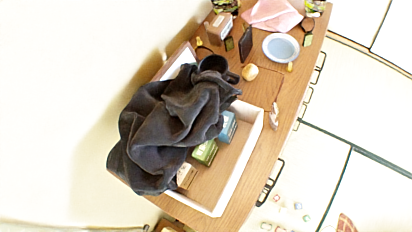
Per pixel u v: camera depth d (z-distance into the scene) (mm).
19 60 325
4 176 358
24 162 406
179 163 527
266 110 650
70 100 480
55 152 487
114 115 639
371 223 1220
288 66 663
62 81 440
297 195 1437
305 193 1430
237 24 790
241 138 628
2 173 352
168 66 620
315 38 709
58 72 422
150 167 508
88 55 477
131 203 915
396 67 1586
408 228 1096
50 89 419
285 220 1390
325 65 1751
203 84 568
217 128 541
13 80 328
